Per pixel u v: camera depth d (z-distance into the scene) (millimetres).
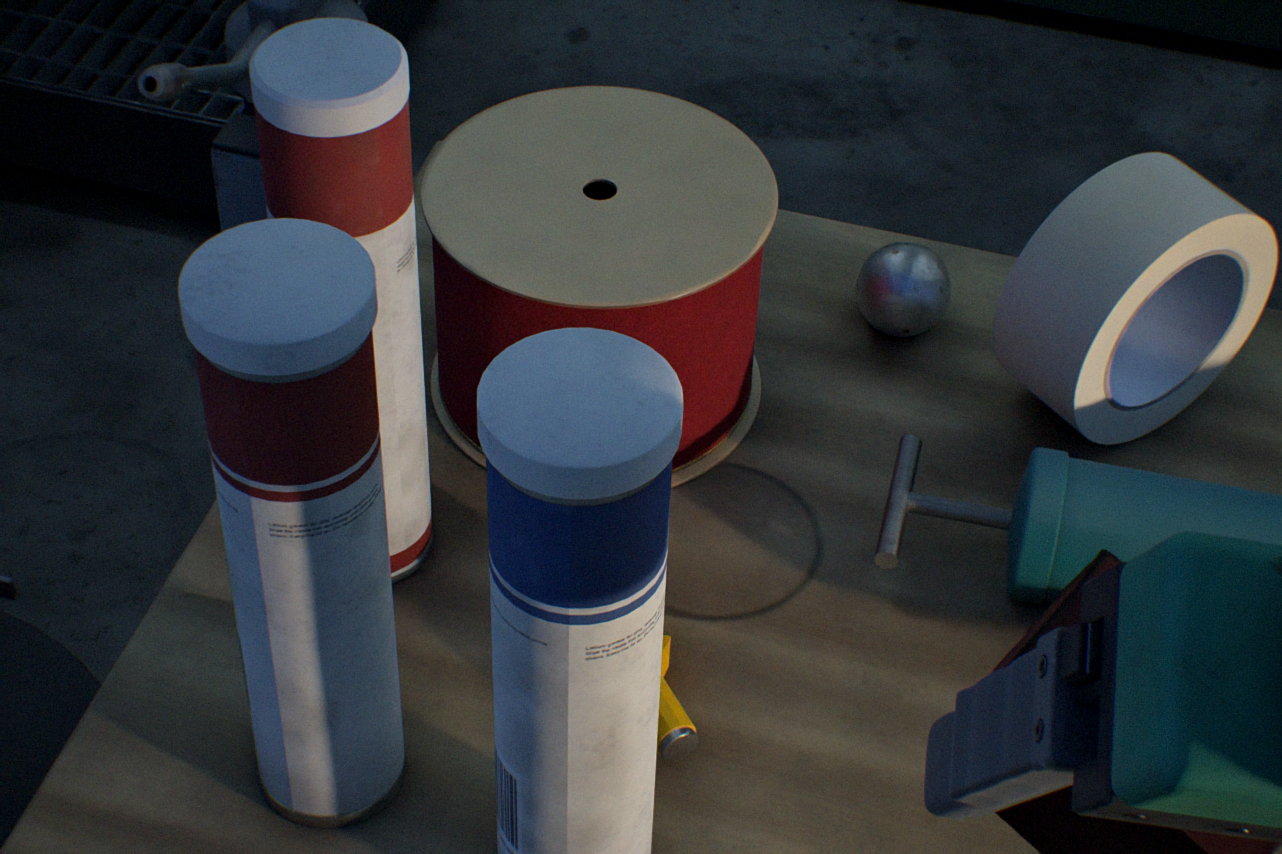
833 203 2546
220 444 659
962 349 979
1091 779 410
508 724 680
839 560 883
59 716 1133
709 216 872
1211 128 2675
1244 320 933
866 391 957
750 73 2735
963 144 2637
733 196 882
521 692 662
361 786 770
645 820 723
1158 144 2648
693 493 909
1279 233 2528
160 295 2394
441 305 895
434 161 893
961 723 488
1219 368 946
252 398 635
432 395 944
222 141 1038
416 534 860
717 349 882
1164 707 380
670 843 781
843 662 844
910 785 802
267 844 776
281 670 722
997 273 1019
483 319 865
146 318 2366
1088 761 423
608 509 600
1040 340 887
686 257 853
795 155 2612
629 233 863
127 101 2403
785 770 806
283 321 621
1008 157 2621
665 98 930
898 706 829
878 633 855
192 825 781
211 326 620
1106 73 2754
